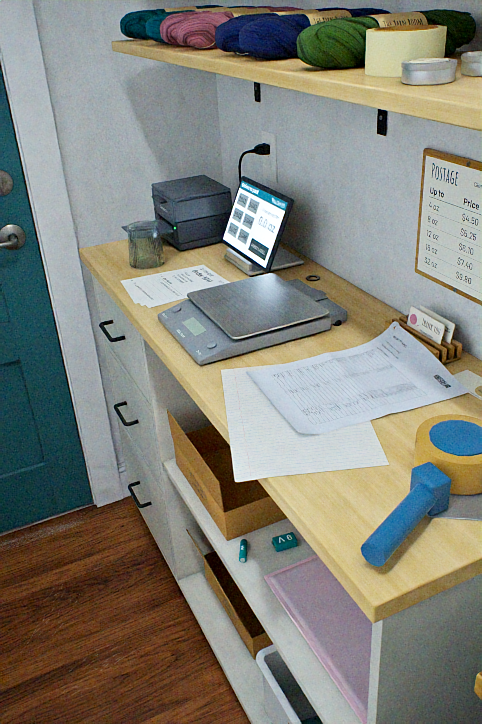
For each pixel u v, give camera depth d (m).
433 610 0.797
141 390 1.599
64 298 1.883
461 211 1.089
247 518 1.373
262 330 1.203
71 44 1.638
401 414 1.028
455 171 1.078
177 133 1.842
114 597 1.909
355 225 1.401
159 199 1.682
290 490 0.891
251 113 1.691
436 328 1.160
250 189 1.573
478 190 1.044
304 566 1.296
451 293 1.185
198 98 1.826
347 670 1.099
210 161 1.917
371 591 0.740
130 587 1.937
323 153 1.440
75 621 1.844
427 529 0.816
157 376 1.505
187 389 1.163
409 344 1.167
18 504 2.127
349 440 0.976
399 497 0.868
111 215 1.860
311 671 1.110
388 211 1.287
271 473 0.923
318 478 0.909
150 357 1.477
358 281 1.446
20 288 1.839
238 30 1.078
